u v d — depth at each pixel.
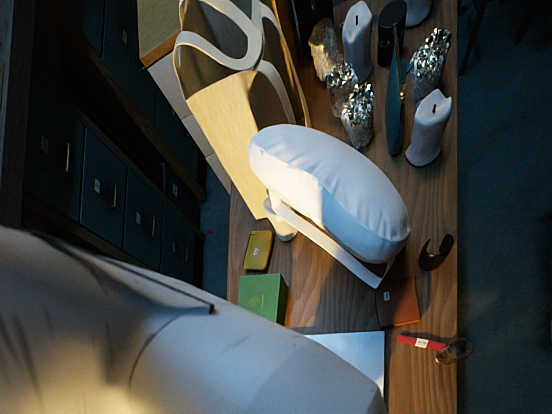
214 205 1.530
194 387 0.076
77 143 0.855
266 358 0.079
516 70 1.045
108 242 0.971
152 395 0.081
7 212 0.674
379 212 0.284
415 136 0.394
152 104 1.148
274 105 0.435
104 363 0.081
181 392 0.077
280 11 0.389
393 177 0.447
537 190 1.003
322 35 0.442
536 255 0.994
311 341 0.100
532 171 1.011
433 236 0.421
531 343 0.987
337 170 0.282
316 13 0.453
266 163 0.297
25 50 0.704
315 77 0.506
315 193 0.290
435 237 0.420
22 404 0.058
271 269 0.519
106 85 0.977
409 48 0.448
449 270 0.411
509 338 1.011
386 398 0.434
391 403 0.431
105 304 0.076
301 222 0.429
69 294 0.067
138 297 0.086
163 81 0.693
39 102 0.755
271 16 0.326
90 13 0.889
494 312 1.032
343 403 0.076
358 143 0.461
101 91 1.033
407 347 0.427
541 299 0.983
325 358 0.090
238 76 0.301
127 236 1.038
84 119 0.878
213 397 0.073
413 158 0.424
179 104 0.748
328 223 0.308
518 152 1.029
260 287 0.469
